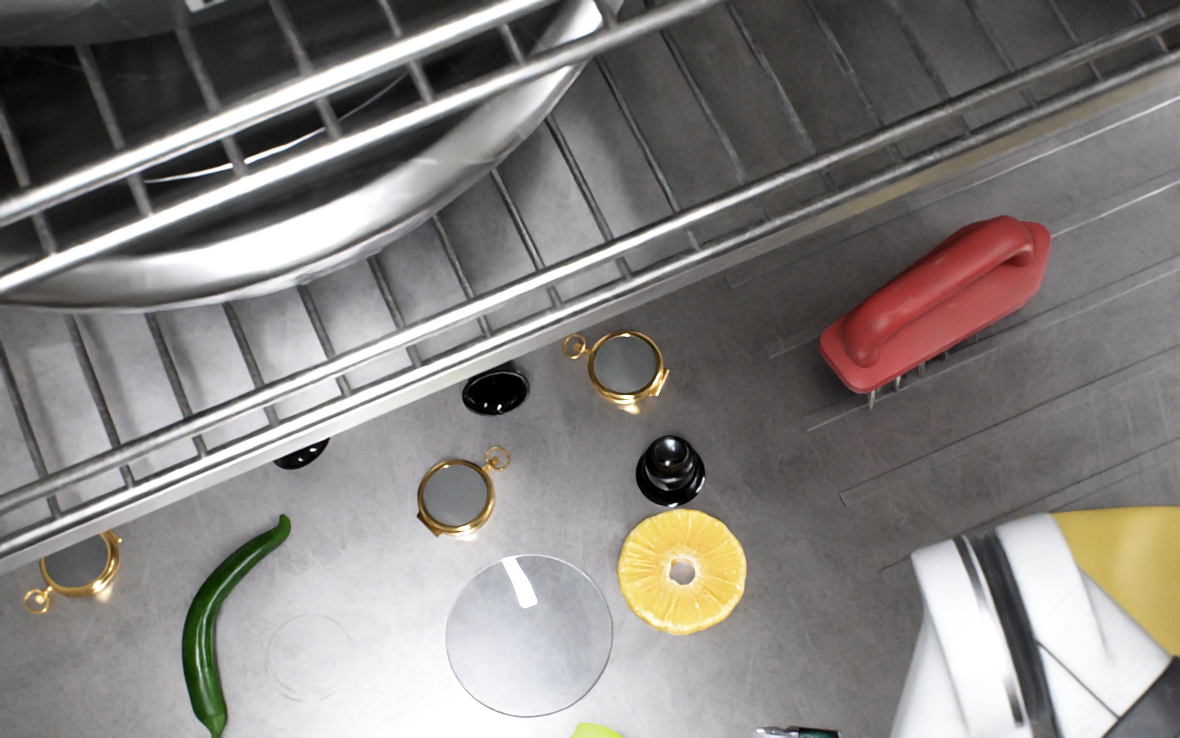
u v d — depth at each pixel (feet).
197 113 2.312
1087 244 3.839
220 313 2.366
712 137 2.418
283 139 2.293
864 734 3.510
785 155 2.404
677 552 3.620
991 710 1.732
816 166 2.131
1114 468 3.658
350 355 2.075
